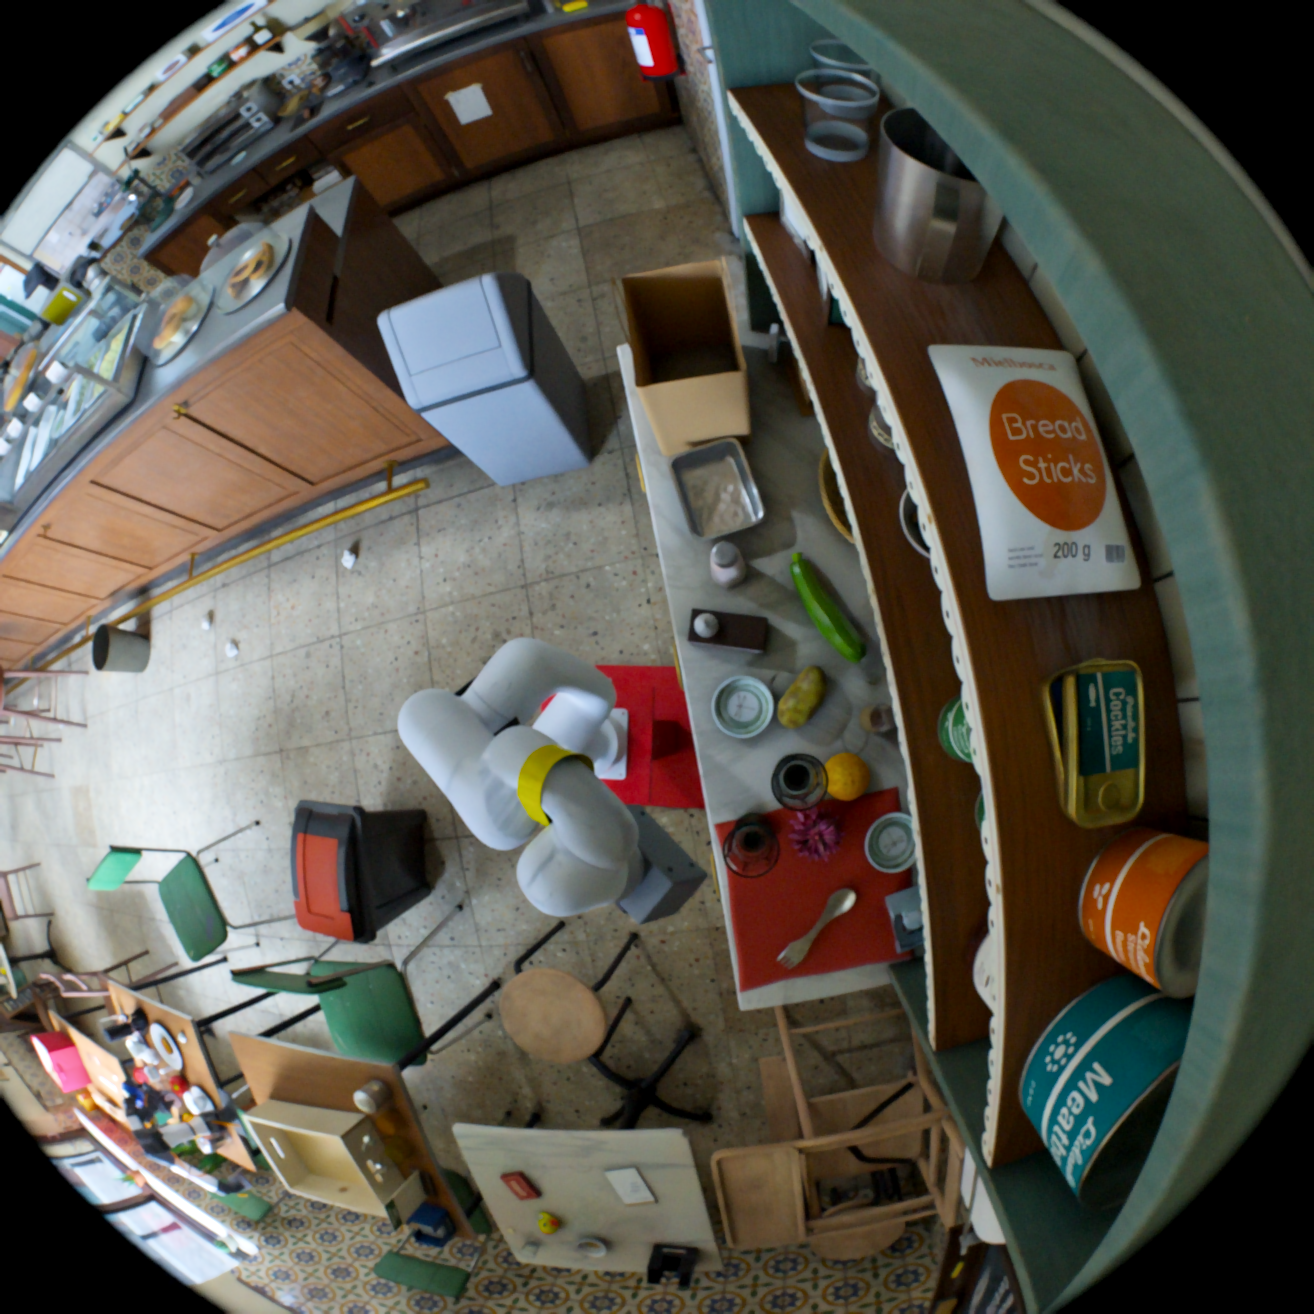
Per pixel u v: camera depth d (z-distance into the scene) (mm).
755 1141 1652
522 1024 1419
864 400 660
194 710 2314
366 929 1542
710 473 1017
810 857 904
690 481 1022
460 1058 1892
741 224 742
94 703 2546
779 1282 1101
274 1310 610
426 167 2125
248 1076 1259
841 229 430
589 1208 1040
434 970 1948
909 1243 1114
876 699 925
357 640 2146
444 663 2060
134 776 2394
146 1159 1329
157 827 2321
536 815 543
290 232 1138
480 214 2326
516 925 1909
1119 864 304
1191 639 112
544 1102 1813
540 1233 1049
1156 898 243
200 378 1222
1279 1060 55
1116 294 102
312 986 1184
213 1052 2144
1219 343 91
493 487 2101
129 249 2070
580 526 2017
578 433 1868
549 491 2055
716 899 1798
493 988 1848
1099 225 102
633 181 2183
